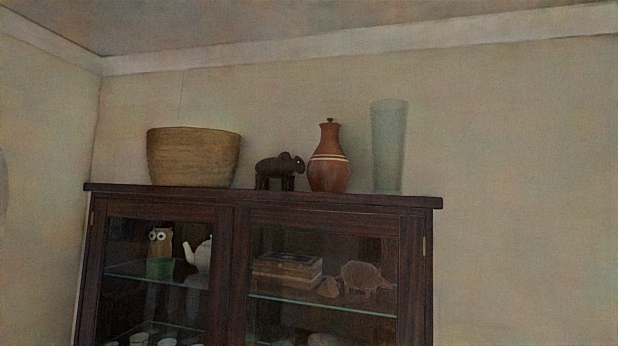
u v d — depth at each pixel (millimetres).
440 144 1012
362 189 1065
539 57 961
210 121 1268
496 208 946
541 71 955
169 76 1353
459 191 980
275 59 1202
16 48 1115
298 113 1164
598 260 862
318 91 1152
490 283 928
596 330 846
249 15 1017
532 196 924
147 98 1373
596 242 868
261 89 1219
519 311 899
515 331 897
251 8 977
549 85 945
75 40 1248
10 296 1111
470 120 995
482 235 948
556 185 910
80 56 1326
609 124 891
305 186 1123
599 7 879
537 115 945
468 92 1007
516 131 955
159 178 978
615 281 847
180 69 1332
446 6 923
